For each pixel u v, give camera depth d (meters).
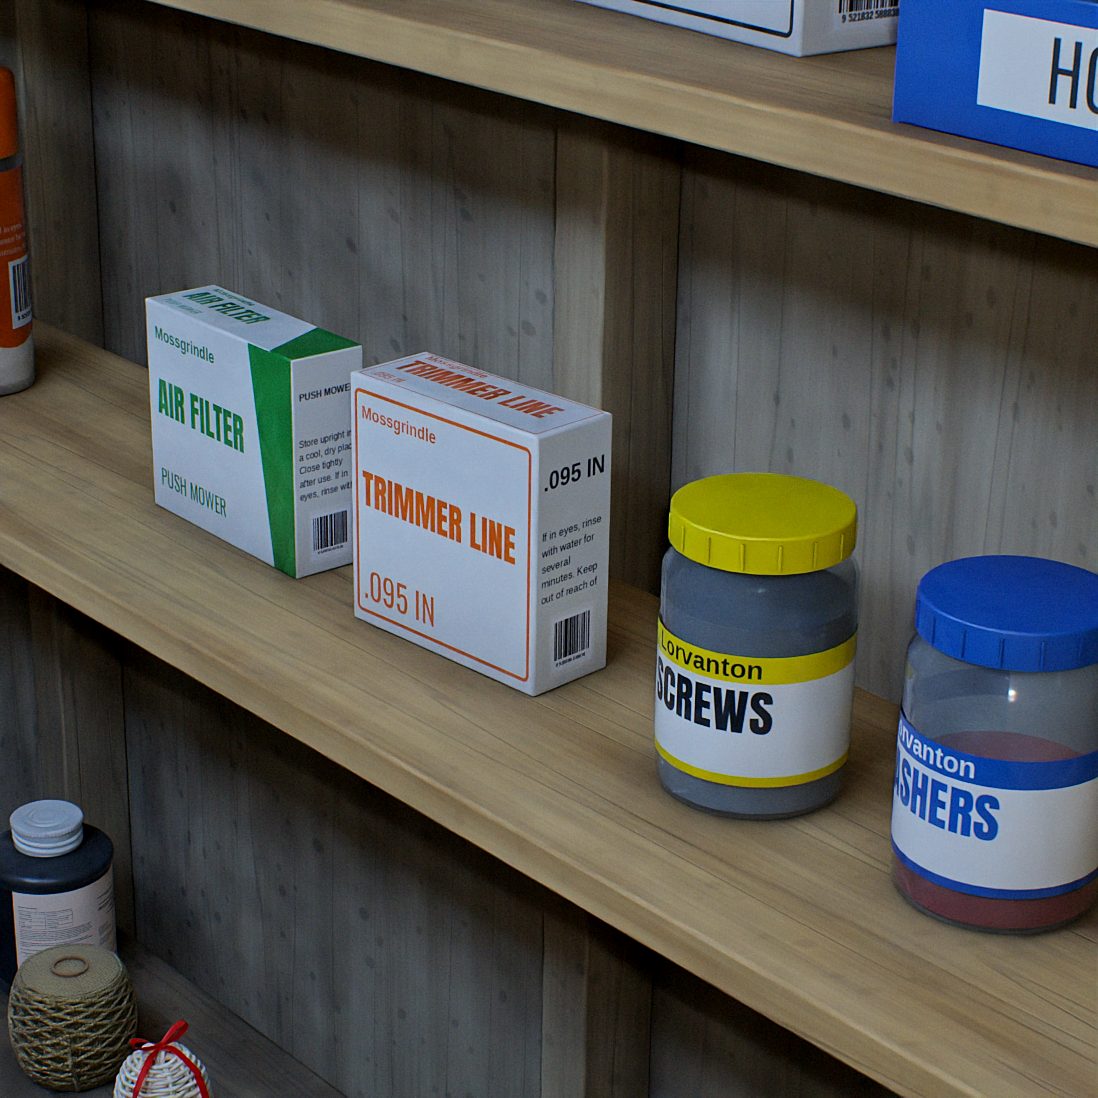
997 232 1.149
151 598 1.294
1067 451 1.148
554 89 0.939
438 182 1.455
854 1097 1.366
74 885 1.738
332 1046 1.781
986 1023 0.936
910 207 1.185
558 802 1.094
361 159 1.507
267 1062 1.704
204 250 1.663
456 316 1.472
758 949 0.983
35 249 1.731
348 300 1.551
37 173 1.715
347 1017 1.756
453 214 1.451
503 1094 1.628
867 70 0.916
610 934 1.439
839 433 1.256
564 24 0.992
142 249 1.723
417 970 1.672
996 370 1.168
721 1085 1.452
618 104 0.915
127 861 1.943
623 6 1.014
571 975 1.446
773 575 1.103
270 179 1.585
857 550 1.265
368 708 1.178
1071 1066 0.911
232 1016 1.756
